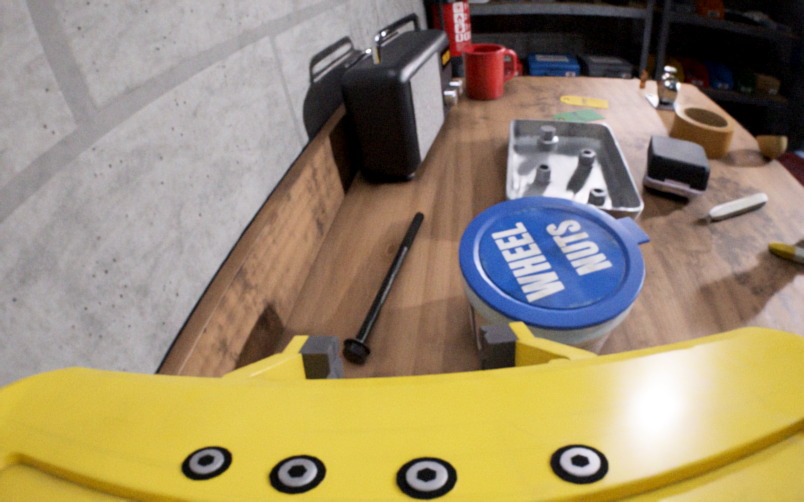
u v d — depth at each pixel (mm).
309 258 386
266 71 327
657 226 363
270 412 62
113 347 177
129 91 183
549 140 492
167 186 221
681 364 62
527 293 217
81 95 151
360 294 355
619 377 62
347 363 299
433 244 393
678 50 1789
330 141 432
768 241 315
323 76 457
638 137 513
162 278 218
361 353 286
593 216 258
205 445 52
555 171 461
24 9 105
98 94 162
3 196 115
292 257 350
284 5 347
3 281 114
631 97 635
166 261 222
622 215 353
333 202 447
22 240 124
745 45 1618
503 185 457
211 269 267
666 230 356
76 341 153
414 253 387
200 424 57
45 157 135
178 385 71
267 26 323
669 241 344
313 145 410
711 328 261
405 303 339
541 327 199
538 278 224
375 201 467
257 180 327
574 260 231
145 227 204
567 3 1517
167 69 210
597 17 1808
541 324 198
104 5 151
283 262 334
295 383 73
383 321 327
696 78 1665
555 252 239
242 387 71
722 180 407
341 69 516
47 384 65
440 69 517
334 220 450
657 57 1544
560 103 634
